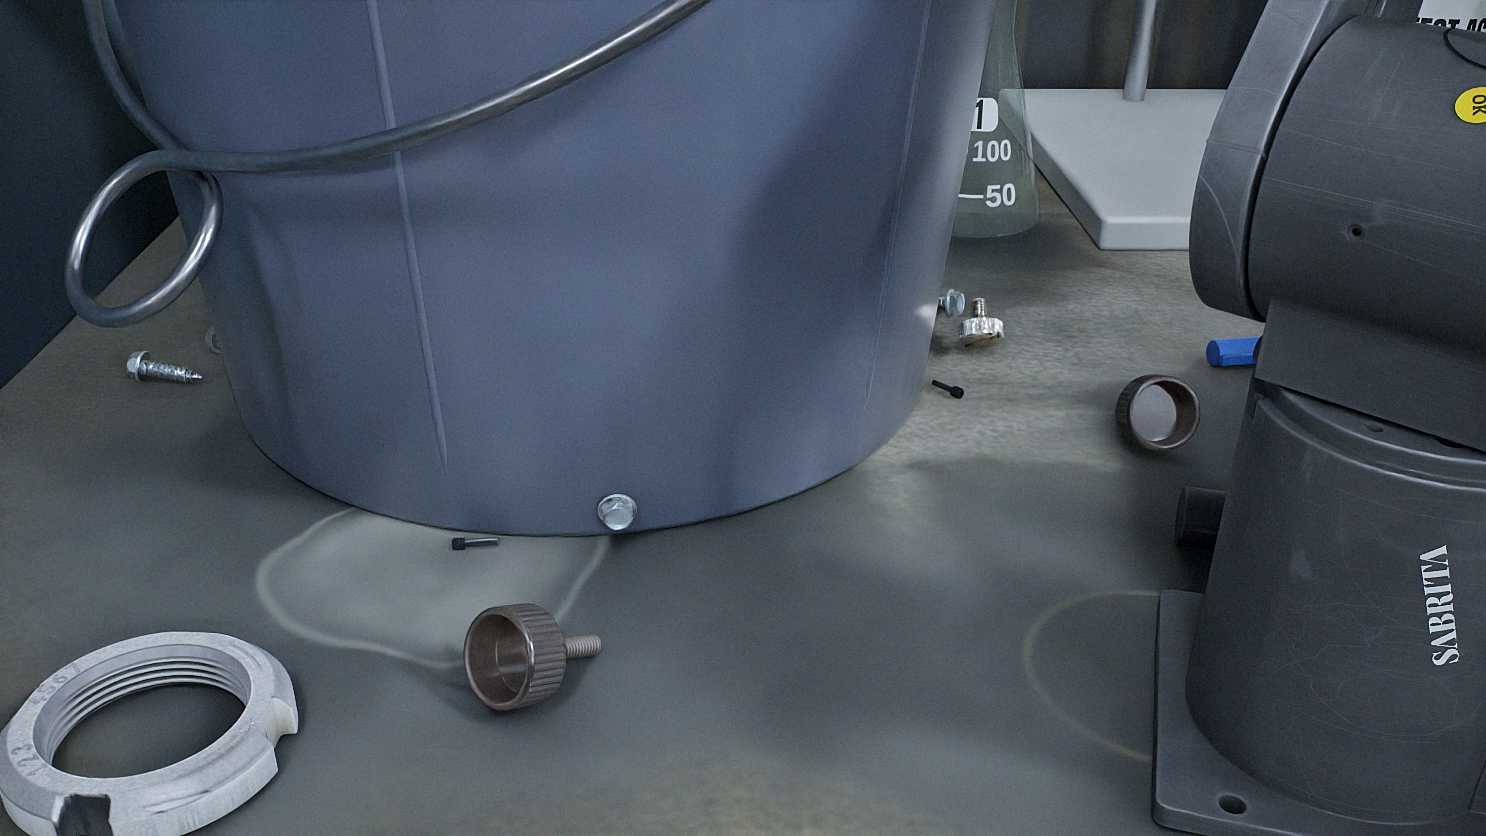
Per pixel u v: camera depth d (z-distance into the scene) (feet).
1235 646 0.893
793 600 1.118
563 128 0.982
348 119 0.997
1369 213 0.733
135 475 1.290
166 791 0.862
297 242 1.084
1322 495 0.801
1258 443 0.847
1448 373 0.753
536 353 1.087
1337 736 0.851
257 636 1.067
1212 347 1.526
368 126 0.995
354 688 1.012
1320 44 0.778
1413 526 0.772
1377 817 0.869
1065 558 1.178
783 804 0.908
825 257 1.128
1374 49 0.755
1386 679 0.821
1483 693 0.823
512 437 1.133
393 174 1.012
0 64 1.799
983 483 1.292
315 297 1.108
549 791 0.917
